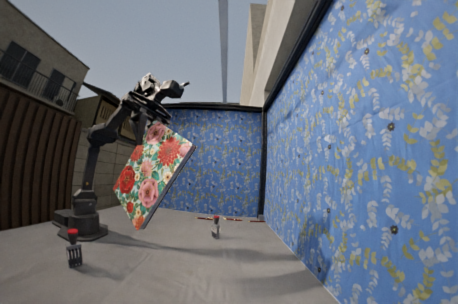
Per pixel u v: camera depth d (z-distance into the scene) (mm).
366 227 197
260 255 464
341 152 302
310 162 452
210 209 1024
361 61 212
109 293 201
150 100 314
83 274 223
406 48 107
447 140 72
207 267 379
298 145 550
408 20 84
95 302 164
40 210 958
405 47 108
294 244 475
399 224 132
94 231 426
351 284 186
